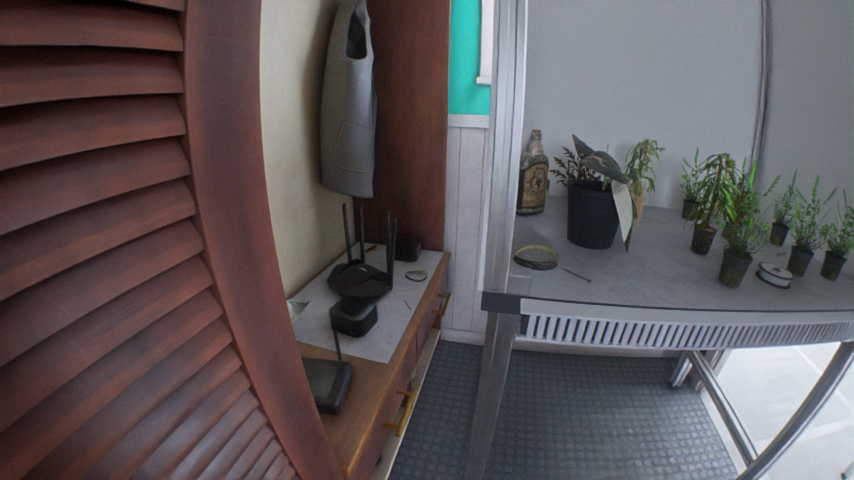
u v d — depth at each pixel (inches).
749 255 13.95
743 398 32.68
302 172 33.47
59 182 3.12
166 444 5.11
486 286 15.14
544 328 13.98
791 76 19.85
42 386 2.39
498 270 15.02
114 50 3.84
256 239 8.76
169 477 4.89
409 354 28.85
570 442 32.45
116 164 4.35
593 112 31.83
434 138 41.29
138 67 4.39
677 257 19.06
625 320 12.76
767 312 11.82
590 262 18.49
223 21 6.05
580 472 28.09
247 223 8.32
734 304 12.80
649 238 22.73
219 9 5.80
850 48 11.23
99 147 3.79
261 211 8.89
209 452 6.32
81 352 3.38
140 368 4.71
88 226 3.81
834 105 14.62
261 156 8.61
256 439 8.65
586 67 30.43
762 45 22.85
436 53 37.58
